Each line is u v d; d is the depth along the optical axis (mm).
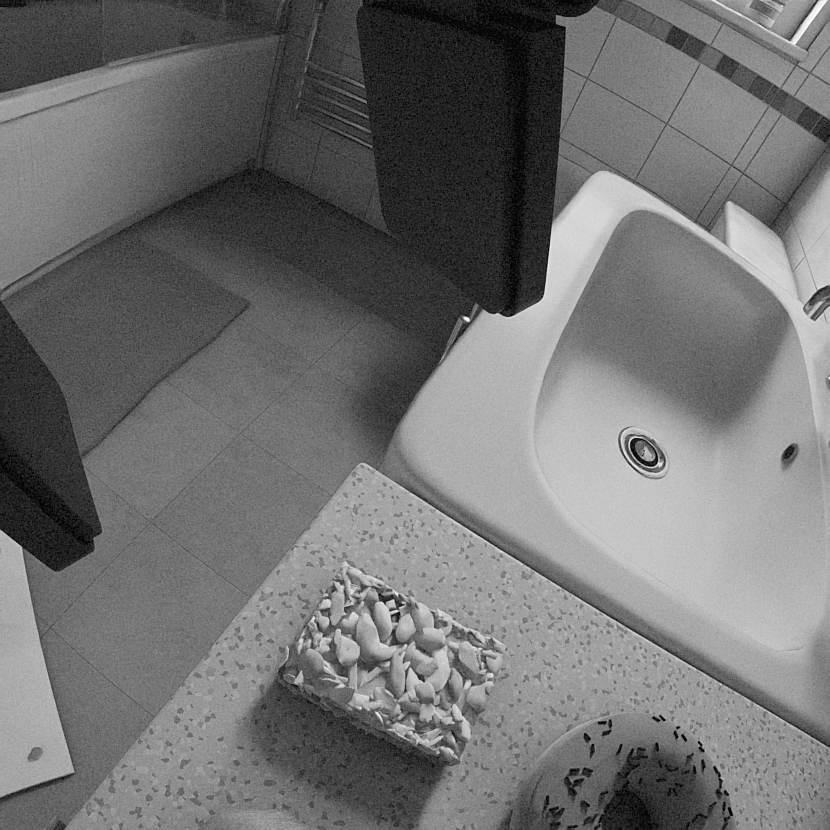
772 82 1113
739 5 1149
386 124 74
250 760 183
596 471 534
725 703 250
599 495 516
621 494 525
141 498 1118
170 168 1606
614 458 554
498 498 294
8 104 962
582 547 290
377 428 1421
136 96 1291
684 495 550
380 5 61
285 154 1968
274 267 1697
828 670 281
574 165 1528
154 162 1524
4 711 764
